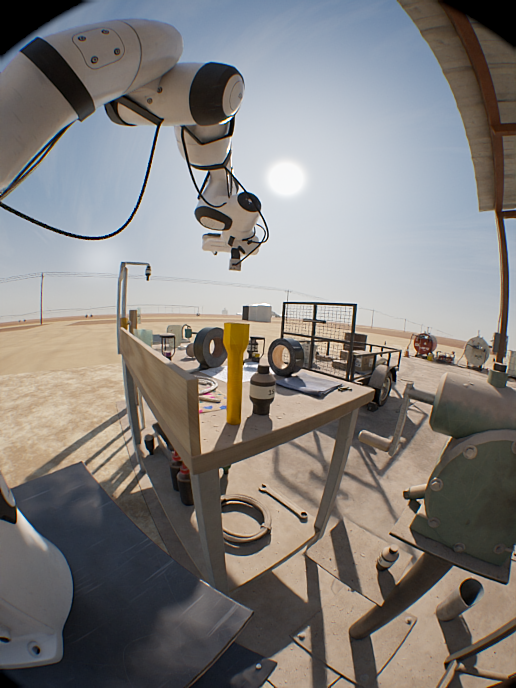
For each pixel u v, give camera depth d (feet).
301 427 1.527
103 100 0.241
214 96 0.451
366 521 3.533
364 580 1.348
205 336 2.617
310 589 2.233
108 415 7.047
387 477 4.839
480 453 0.760
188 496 2.921
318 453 6.066
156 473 3.593
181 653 0.225
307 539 2.498
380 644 1.107
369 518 3.600
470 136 1.937
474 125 1.536
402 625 1.292
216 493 1.288
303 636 1.439
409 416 8.582
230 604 0.408
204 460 1.068
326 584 2.296
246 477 3.821
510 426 0.668
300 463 5.588
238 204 1.583
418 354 29.583
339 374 8.985
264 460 5.667
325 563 1.607
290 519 2.877
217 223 1.750
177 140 0.901
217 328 2.778
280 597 2.117
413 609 1.501
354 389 2.270
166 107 0.476
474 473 0.773
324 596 2.088
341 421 2.356
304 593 2.170
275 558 2.193
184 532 2.459
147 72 0.240
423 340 28.804
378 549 1.683
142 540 0.581
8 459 3.232
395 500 3.998
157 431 4.178
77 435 5.394
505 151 1.623
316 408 1.735
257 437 1.276
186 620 0.332
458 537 0.768
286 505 3.136
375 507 3.882
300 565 2.689
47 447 4.384
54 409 6.569
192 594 0.423
